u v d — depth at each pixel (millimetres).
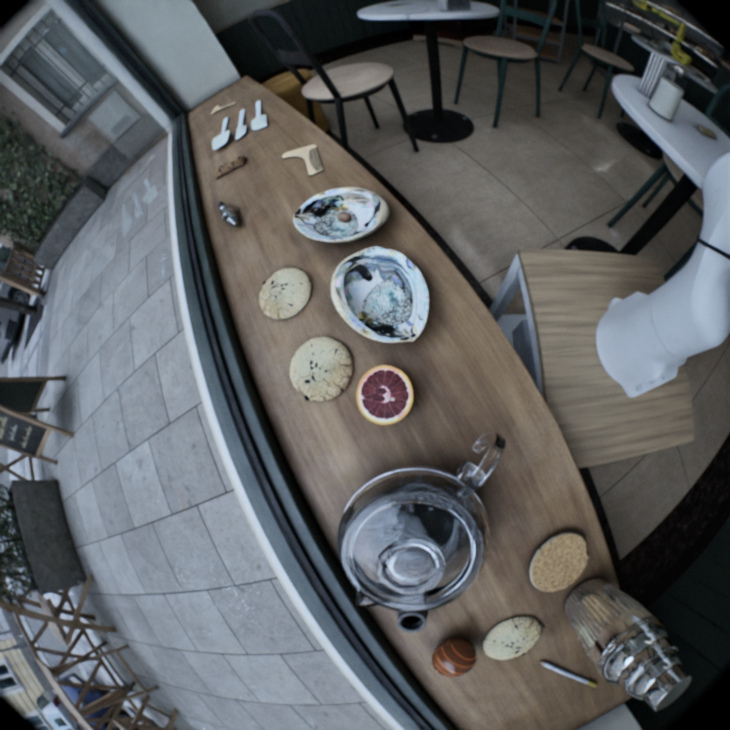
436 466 328
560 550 246
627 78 224
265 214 490
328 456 362
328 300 412
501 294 606
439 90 937
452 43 1416
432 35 637
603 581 205
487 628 250
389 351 374
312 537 318
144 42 424
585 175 916
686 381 304
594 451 345
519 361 330
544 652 208
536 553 256
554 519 271
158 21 368
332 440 365
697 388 602
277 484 344
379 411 324
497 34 707
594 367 374
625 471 658
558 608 229
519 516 286
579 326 395
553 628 220
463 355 349
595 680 146
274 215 483
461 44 1374
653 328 242
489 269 943
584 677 159
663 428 307
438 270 382
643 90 198
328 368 373
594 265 405
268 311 421
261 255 465
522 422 313
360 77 763
